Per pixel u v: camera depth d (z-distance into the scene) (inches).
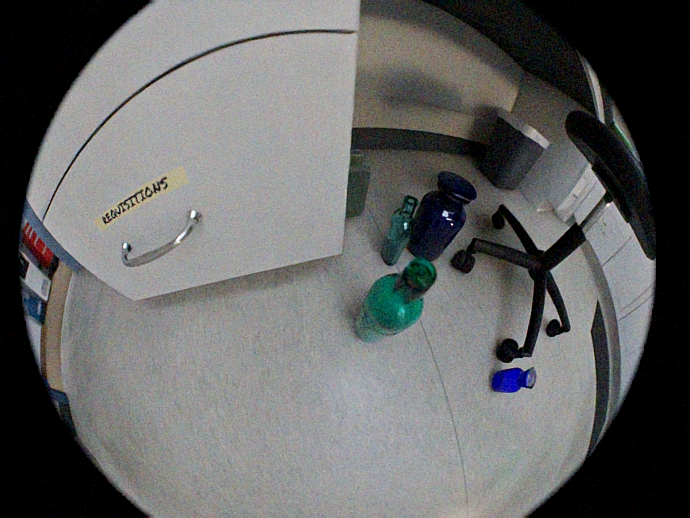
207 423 8.37
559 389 7.06
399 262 16.55
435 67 14.91
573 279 15.46
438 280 15.65
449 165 27.61
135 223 4.61
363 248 17.24
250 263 9.68
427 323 13.61
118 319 11.18
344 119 4.69
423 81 17.36
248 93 3.20
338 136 5.18
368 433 9.23
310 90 3.66
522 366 10.42
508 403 8.73
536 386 8.70
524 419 7.03
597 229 12.59
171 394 8.92
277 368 11.67
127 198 3.62
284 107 3.91
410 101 21.17
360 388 11.12
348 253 16.92
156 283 8.21
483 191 24.35
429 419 9.46
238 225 7.17
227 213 6.45
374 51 13.23
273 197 6.60
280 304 14.28
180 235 5.22
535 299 10.31
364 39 11.54
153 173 3.67
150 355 10.31
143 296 8.73
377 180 23.00
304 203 7.32
